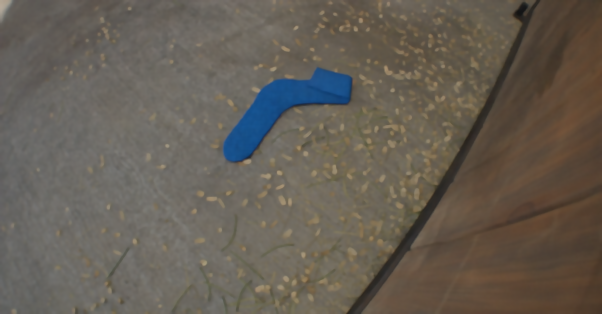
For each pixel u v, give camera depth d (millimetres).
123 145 589
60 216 517
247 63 680
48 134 595
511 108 405
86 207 529
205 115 622
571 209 139
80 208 528
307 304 477
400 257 427
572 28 303
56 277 465
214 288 482
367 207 550
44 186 542
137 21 745
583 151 159
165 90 647
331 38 720
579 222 125
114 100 635
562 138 200
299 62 684
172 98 638
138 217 528
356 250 517
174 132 604
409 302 277
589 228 114
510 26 790
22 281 451
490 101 559
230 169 574
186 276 488
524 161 251
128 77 663
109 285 470
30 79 666
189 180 562
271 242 520
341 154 591
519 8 782
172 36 718
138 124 610
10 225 498
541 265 136
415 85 668
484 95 667
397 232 527
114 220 522
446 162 590
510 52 668
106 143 589
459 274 227
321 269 502
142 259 496
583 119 179
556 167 186
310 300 479
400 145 604
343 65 684
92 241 502
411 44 723
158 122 613
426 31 748
